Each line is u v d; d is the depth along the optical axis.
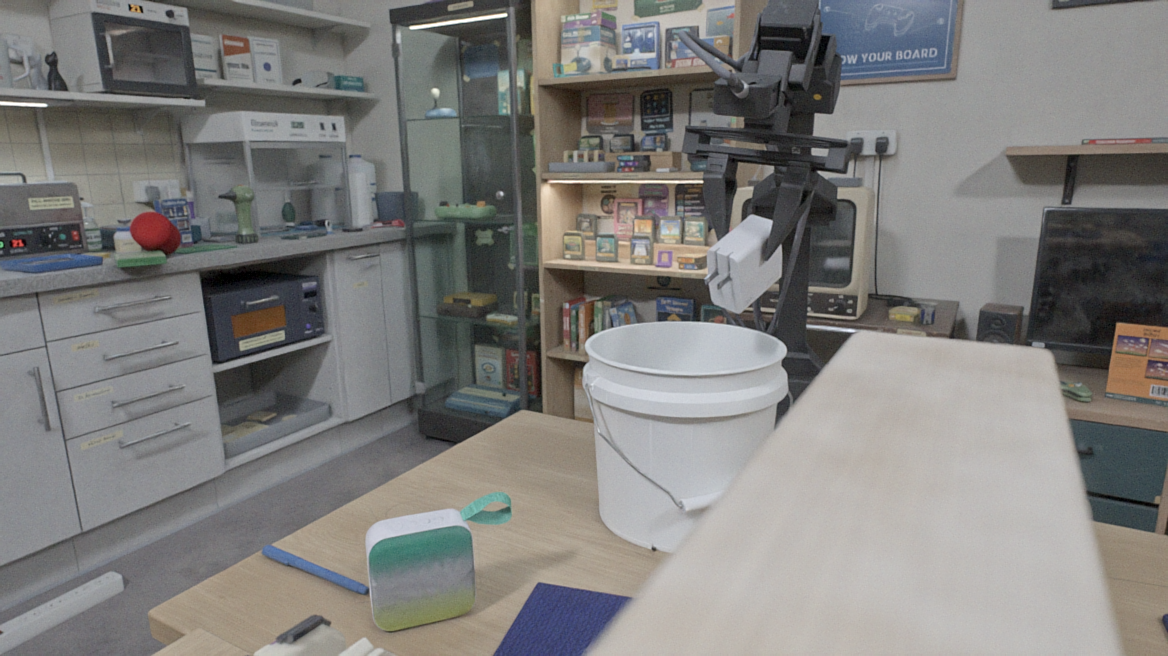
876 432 0.158
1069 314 1.897
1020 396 0.180
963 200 2.118
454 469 0.899
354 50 3.200
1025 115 2.000
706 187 0.671
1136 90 1.869
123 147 2.463
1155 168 1.882
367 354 2.769
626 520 0.719
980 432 0.157
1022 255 2.072
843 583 0.103
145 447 2.062
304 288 2.519
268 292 2.395
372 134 3.249
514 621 0.595
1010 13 1.970
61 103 2.093
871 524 0.119
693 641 0.091
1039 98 1.976
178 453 2.150
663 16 2.427
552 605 0.615
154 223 1.999
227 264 2.246
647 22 2.399
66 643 1.722
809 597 0.100
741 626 0.094
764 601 0.099
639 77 2.229
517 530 0.749
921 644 0.090
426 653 0.565
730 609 0.097
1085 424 1.689
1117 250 1.817
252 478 2.455
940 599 0.099
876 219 2.200
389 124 3.186
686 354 0.843
